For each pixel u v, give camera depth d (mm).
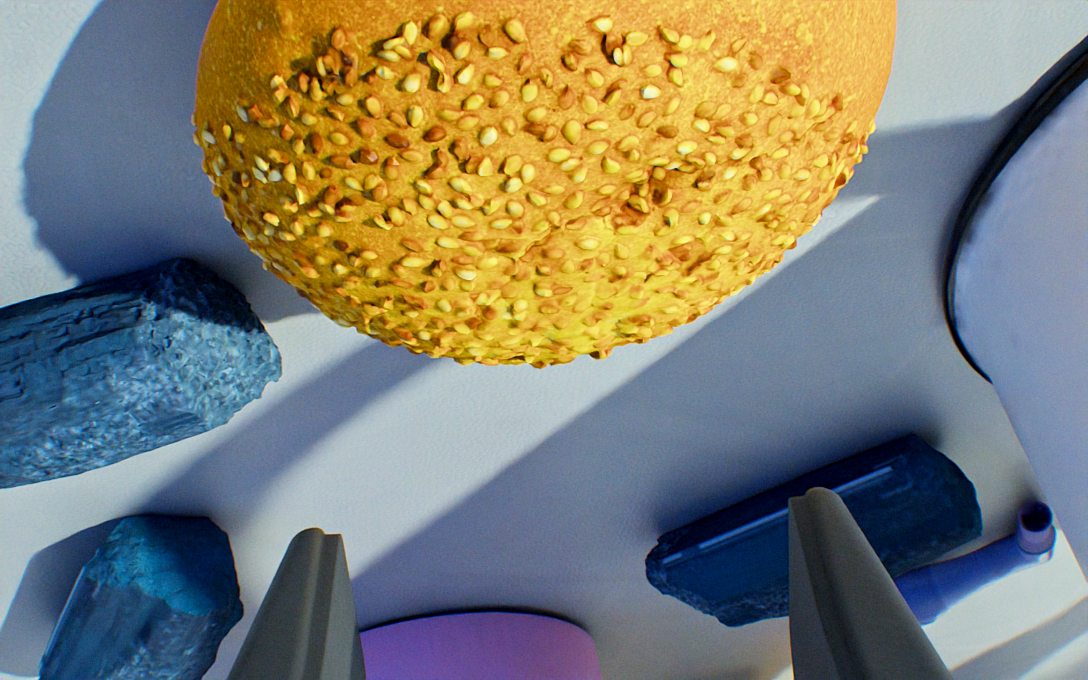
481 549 320
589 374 272
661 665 390
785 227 183
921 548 307
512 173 164
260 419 266
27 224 214
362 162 165
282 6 162
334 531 303
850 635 97
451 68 158
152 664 288
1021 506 351
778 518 309
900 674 93
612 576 341
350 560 314
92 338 217
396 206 168
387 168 165
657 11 158
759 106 167
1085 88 223
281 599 104
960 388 300
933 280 266
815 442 307
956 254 254
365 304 183
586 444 292
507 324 184
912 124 230
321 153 167
